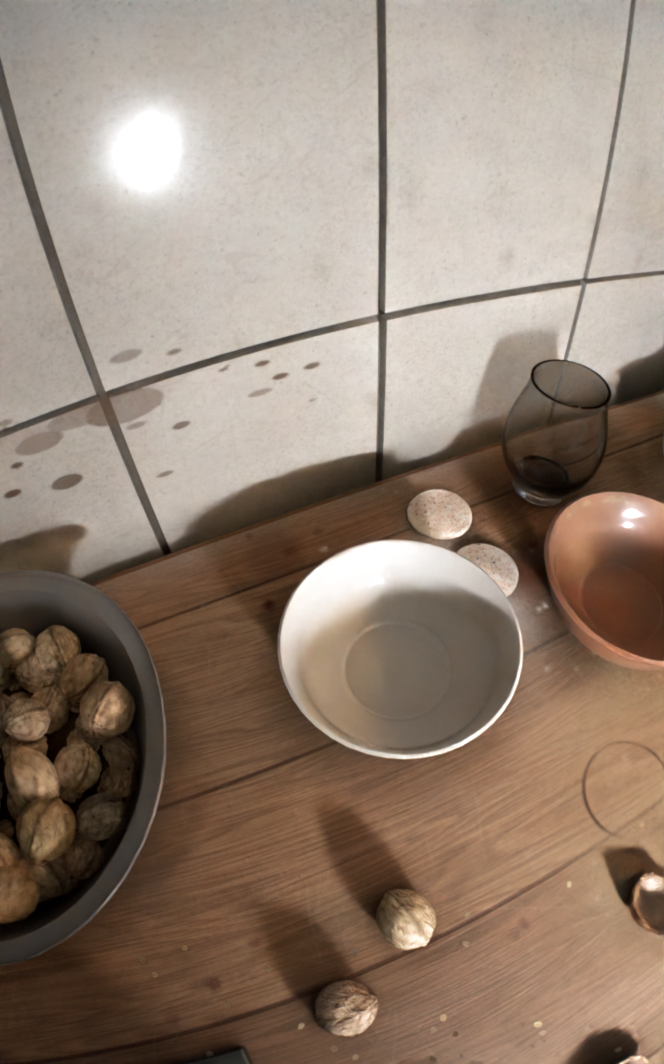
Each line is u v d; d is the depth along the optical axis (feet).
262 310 1.072
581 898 0.856
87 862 0.877
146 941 0.850
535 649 1.200
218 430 1.259
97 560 1.397
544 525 1.425
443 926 0.854
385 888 0.908
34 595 1.121
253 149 0.813
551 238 1.184
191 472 1.318
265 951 0.842
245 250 0.958
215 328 1.061
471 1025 0.732
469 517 1.441
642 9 0.736
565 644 1.201
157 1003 0.775
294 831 0.986
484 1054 0.694
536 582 1.313
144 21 0.579
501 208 1.076
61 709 1.004
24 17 0.498
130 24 0.575
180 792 1.040
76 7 0.520
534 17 0.733
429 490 1.509
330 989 0.750
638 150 1.044
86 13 0.534
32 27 0.516
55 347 0.941
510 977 0.781
